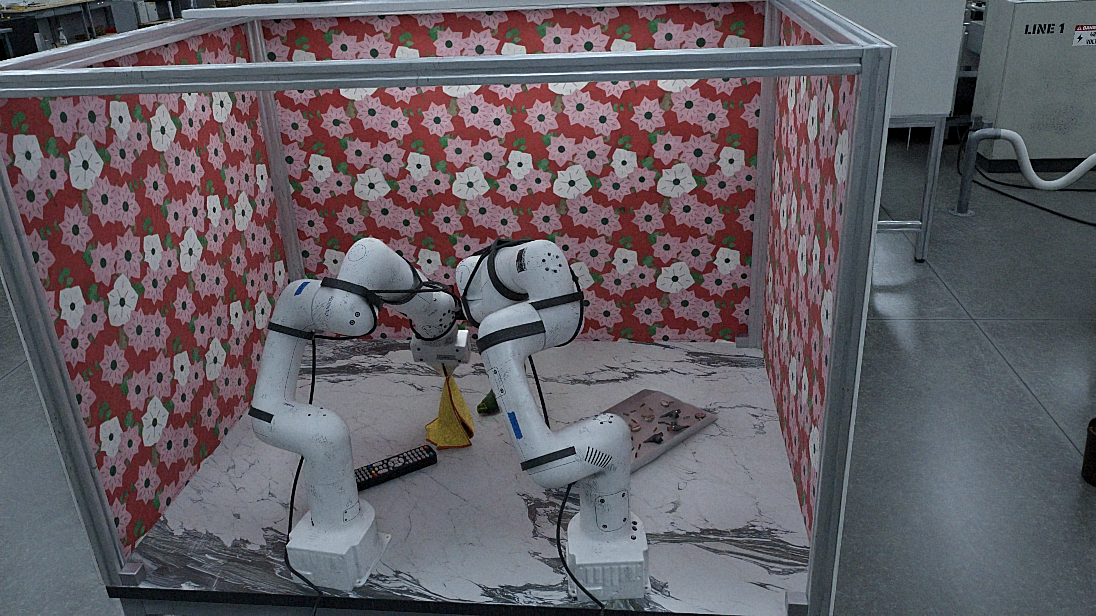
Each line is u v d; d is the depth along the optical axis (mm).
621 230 2035
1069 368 3561
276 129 2017
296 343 1418
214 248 1784
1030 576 2490
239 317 1893
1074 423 3192
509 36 1882
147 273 1548
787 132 1687
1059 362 3610
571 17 1852
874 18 4167
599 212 2023
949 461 3014
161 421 1593
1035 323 3946
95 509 1362
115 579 1420
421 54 1920
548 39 1876
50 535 2871
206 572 1447
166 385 1609
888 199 5671
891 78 967
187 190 1680
